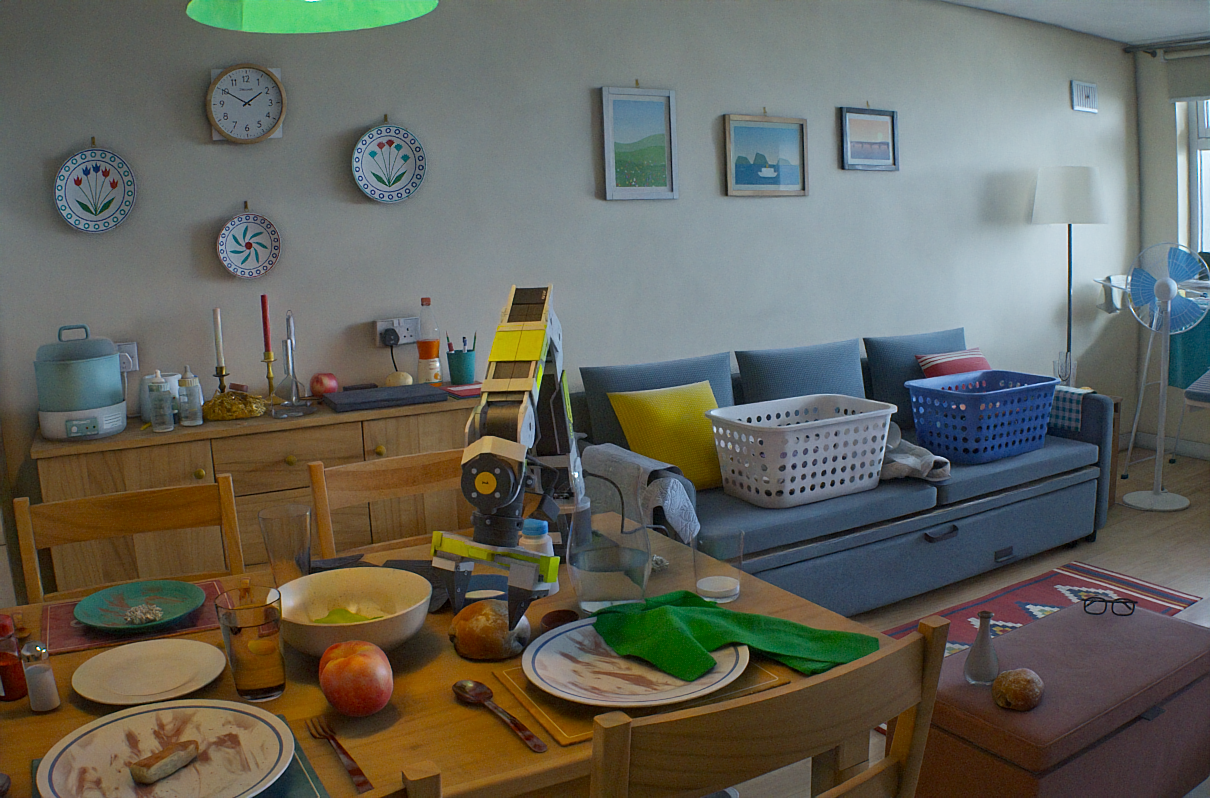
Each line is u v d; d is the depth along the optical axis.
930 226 4.338
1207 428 4.932
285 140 2.970
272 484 2.674
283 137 2.966
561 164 3.438
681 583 1.491
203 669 1.162
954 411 3.405
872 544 3.104
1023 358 4.762
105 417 2.490
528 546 1.446
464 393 2.975
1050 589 3.310
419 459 1.892
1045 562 3.604
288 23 1.270
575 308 3.529
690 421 3.260
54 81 2.601
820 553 2.988
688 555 1.621
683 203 3.696
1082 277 4.949
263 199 2.961
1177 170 4.924
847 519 3.024
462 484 1.187
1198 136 4.914
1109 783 1.706
